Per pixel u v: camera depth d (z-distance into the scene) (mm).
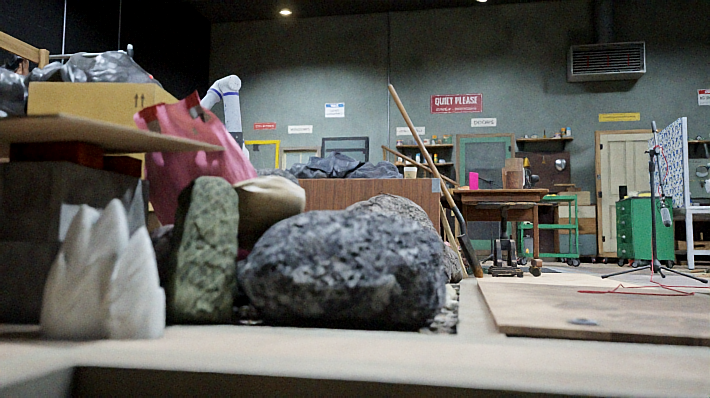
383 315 1381
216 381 875
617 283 3455
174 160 1755
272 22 10873
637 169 8954
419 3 10093
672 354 1082
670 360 1021
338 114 10457
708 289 3024
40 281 1368
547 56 9858
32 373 847
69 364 910
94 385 912
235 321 1608
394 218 1479
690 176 9248
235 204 1495
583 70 9530
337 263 1363
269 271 1370
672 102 9419
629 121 9513
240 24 10993
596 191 9067
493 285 2692
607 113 9588
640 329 1289
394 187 3600
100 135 1343
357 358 978
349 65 10509
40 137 1370
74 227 1182
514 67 9945
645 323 1406
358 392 834
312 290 1351
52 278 1156
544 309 1653
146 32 8872
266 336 1202
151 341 1128
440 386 813
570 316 1496
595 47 9449
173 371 890
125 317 1140
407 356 1003
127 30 8375
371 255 1372
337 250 1371
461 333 1287
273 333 1245
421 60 10264
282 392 855
